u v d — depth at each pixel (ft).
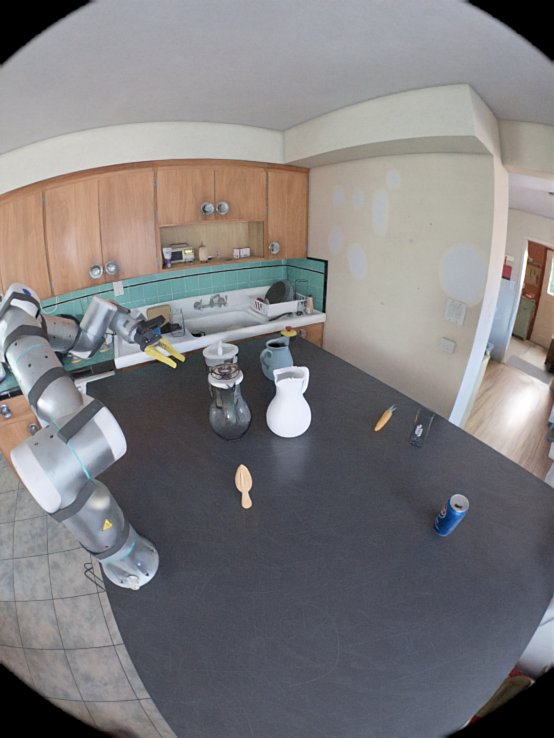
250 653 1.141
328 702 0.760
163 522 2.099
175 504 2.293
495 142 2.434
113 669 1.848
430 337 4.707
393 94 2.749
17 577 2.641
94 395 3.820
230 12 1.049
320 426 3.358
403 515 2.161
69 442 1.112
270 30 1.445
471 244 3.493
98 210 4.175
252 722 0.614
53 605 2.524
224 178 5.225
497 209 2.995
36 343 1.327
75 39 0.680
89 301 5.593
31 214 3.368
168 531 2.023
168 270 5.539
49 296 4.270
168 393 3.956
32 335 1.335
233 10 1.019
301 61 2.162
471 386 4.786
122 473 2.550
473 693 0.469
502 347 11.140
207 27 1.271
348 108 3.578
